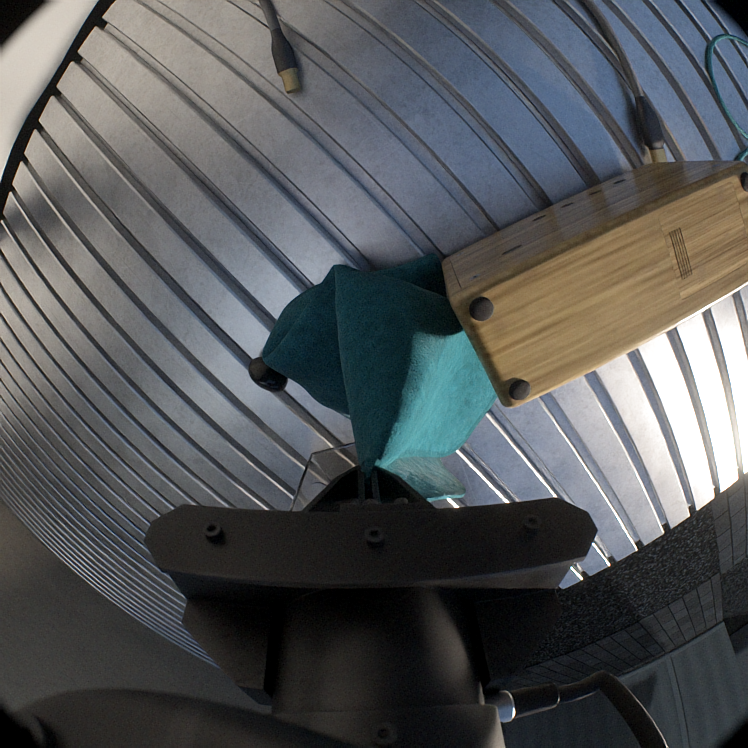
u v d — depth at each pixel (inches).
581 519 3.29
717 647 72.34
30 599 26.32
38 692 18.24
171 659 36.99
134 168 8.09
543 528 3.24
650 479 11.27
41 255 9.48
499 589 3.66
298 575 2.81
